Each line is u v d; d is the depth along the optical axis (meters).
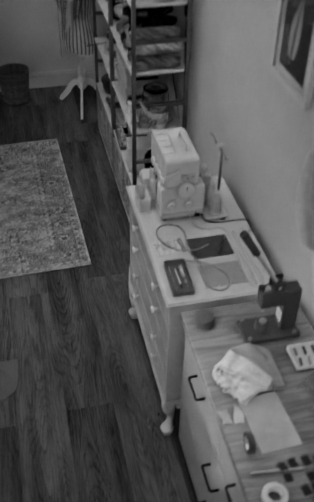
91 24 4.832
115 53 3.921
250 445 1.878
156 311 2.739
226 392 2.086
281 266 2.595
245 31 2.642
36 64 5.465
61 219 4.165
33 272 3.779
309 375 2.116
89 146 4.862
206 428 2.283
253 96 2.650
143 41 3.208
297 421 2.008
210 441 2.248
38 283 3.716
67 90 5.326
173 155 2.647
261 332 2.262
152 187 2.845
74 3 4.680
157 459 2.862
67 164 4.670
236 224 2.794
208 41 3.142
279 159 2.470
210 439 2.248
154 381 3.190
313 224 1.964
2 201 4.307
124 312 3.547
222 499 2.187
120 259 3.883
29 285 3.702
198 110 3.473
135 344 3.372
